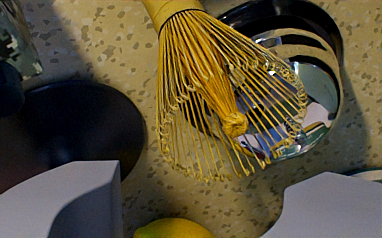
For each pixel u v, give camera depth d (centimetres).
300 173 60.8
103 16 50.0
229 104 42.5
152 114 54.7
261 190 60.7
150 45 51.9
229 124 41.8
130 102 53.2
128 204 58.2
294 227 22.6
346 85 57.6
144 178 57.3
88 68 51.6
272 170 60.0
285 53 50.9
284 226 22.6
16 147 52.2
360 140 60.7
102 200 25.6
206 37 44.9
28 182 25.9
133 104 53.3
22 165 52.9
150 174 57.3
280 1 52.2
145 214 59.0
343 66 56.7
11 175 53.3
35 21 49.0
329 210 23.8
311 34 52.2
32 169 53.1
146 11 50.6
